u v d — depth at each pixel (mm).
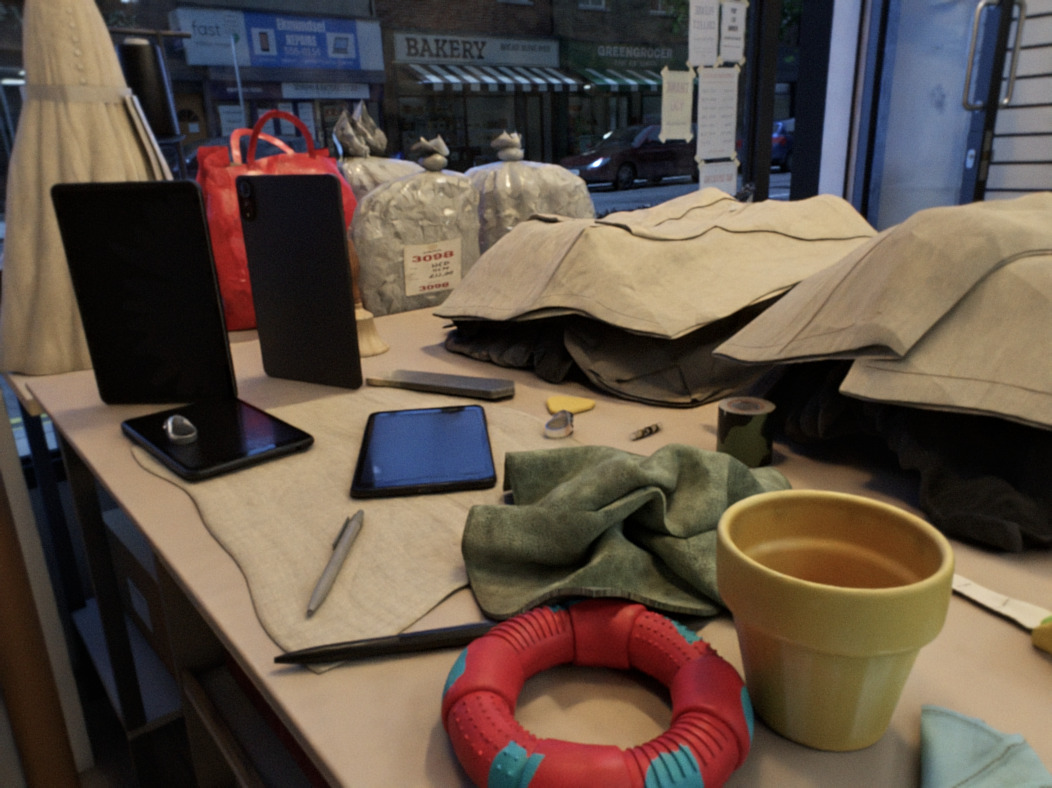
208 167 1387
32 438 1530
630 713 406
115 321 902
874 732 374
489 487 672
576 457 599
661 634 413
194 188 845
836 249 1033
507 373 1002
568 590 431
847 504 416
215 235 1384
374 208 1379
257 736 1113
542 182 1612
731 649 452
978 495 564
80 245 875
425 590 519
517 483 601
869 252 690
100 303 896
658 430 788
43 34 1150
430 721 406
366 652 452
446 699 379
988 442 597
